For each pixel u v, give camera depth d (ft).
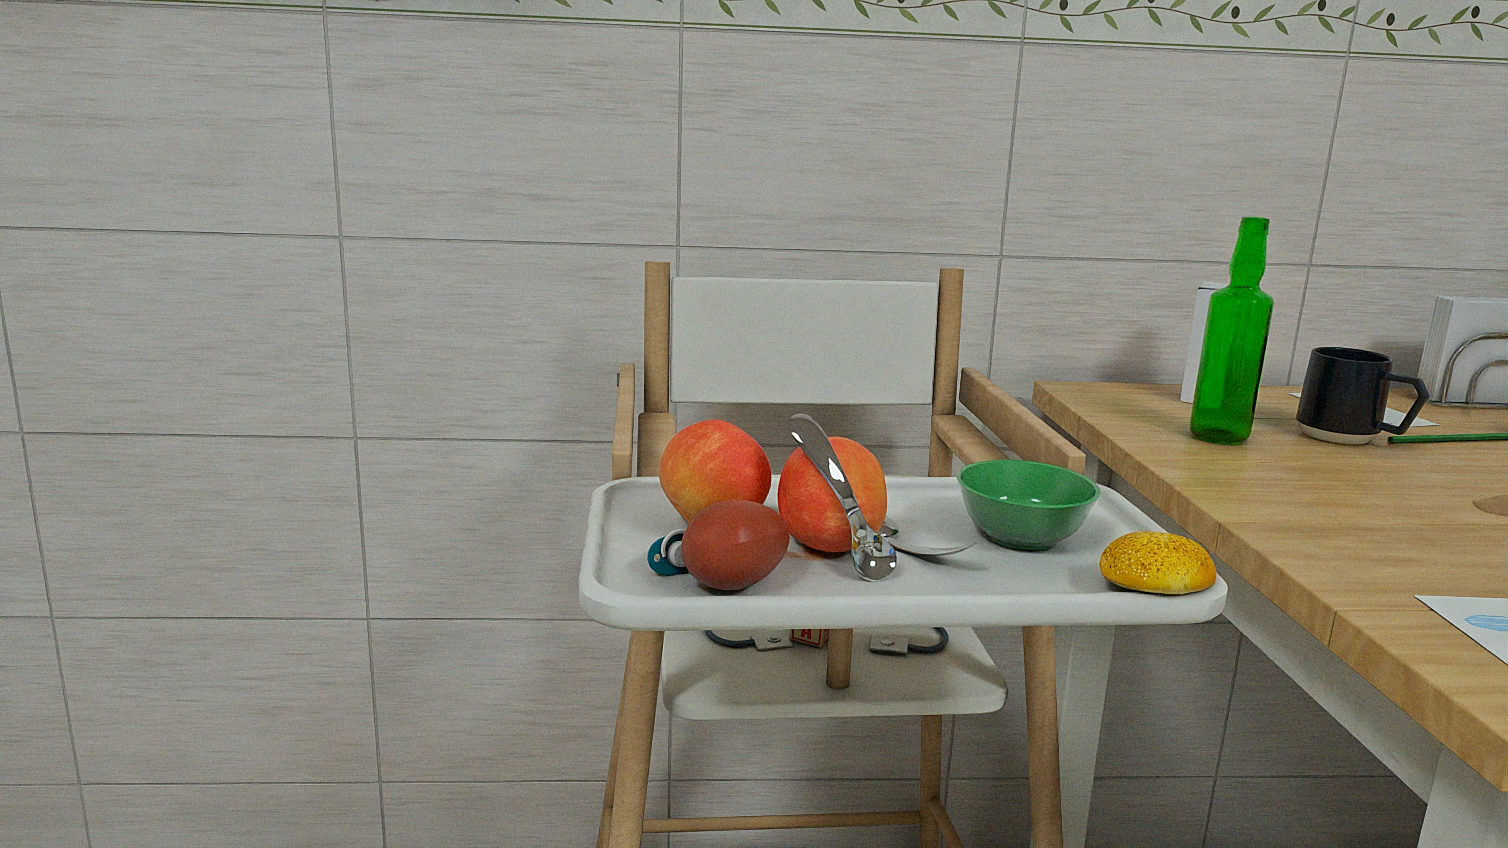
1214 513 2.892
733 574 2.196
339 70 3.926
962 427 3.743
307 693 4.631
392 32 3.901
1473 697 1.980
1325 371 3.561
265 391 4.245
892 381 3.908
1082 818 4.551
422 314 4.199
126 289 4.099
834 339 3.857
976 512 2.550
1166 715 4.943
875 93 4.071
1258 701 4.953
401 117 3.986
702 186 4.128
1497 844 2.089
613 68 3.985
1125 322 4.392
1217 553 2.840
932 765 4.557
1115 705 4.910
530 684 4.688
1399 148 4.260
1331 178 4.277
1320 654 2.754
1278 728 5.002
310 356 4.217
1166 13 4.055
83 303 4.104
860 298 3.840
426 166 4.042
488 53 3.942
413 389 4.282
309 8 3.860
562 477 4.426
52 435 4.241
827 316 3.839
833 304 3.834
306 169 4.017
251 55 3.892
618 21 3.939
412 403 4.298
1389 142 4.251
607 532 2.568
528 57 3.955
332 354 4.221
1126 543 2.299
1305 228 4.329
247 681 4.597
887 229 4.221
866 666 3.261
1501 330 4.101
